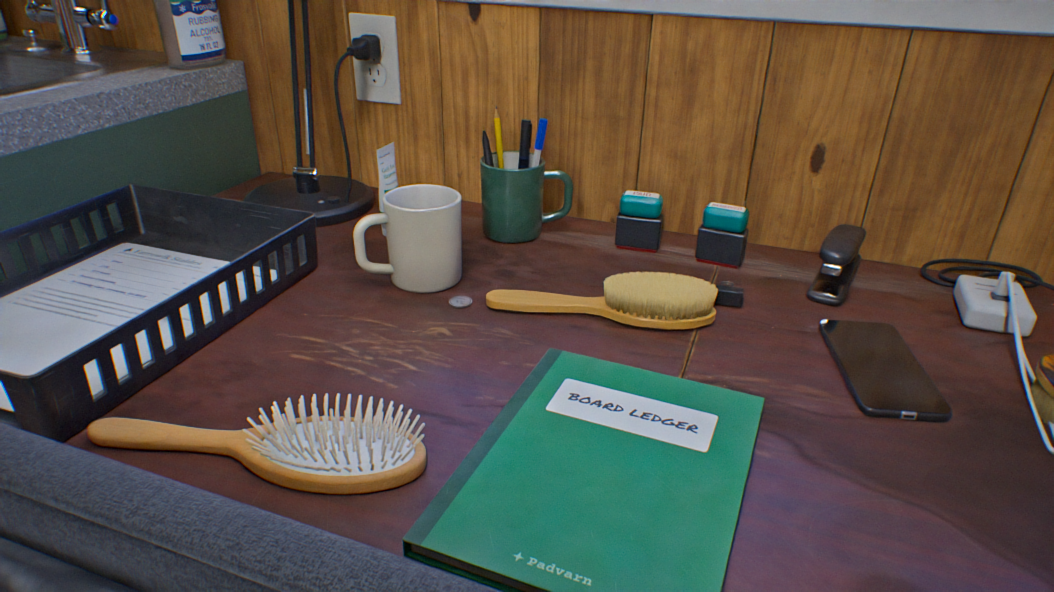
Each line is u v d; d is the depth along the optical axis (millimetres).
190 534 277
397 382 623
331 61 1018
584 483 496
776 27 813
